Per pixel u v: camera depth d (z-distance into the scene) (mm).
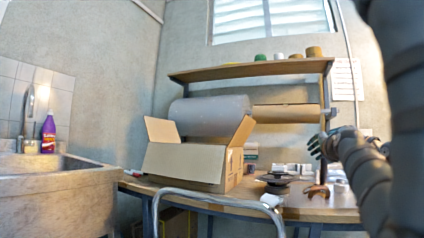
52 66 765
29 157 587
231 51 1299
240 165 789
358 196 161
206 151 622
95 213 486
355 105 923
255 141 1168
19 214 278
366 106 892
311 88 1049
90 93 1007
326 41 1020
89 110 1004
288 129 1090
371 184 146
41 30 675
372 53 883
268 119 937
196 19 1463
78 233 419
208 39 1443
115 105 1196
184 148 659
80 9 868
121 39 1207
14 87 583
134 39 1327
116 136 1204
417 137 71
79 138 938
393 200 82
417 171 68
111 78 1154
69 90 867
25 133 641
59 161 722
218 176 568
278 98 1133
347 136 271
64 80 834
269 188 599
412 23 70
